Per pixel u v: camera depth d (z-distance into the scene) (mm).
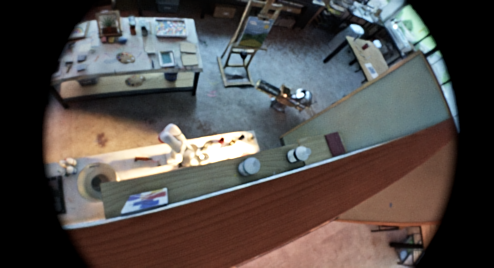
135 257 277
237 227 356
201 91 3099
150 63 2114
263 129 3330
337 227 3282
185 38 2408
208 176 1142
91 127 2302
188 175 1100
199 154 1875
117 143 2381
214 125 2999
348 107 2039
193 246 317
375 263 3370
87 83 2222
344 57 5161
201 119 2947
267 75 3771
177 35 2328
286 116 3624
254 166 1050
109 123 2412
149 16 3168
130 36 2117
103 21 1853
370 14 5172
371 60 3951
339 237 3233
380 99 1691
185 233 319
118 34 2028
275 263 2673
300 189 435
